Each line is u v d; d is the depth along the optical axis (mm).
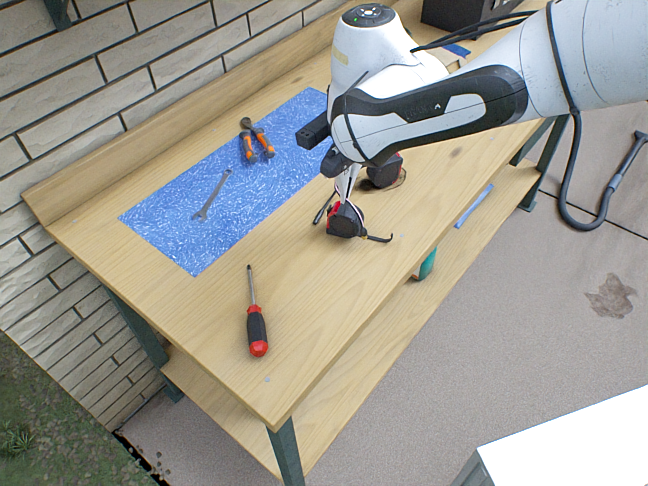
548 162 2033
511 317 1880
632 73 393
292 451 1064
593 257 2061
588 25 403
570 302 1920
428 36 1525
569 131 2608
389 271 943
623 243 2108
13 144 916
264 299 906
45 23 858
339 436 1602
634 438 759
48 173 999
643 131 2599
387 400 1677
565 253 2077
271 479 1521
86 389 1414
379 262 957
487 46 1481
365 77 648
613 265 2033
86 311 1267
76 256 989
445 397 1681
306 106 1295
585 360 1761
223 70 1237
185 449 1583
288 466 1099
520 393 1686
